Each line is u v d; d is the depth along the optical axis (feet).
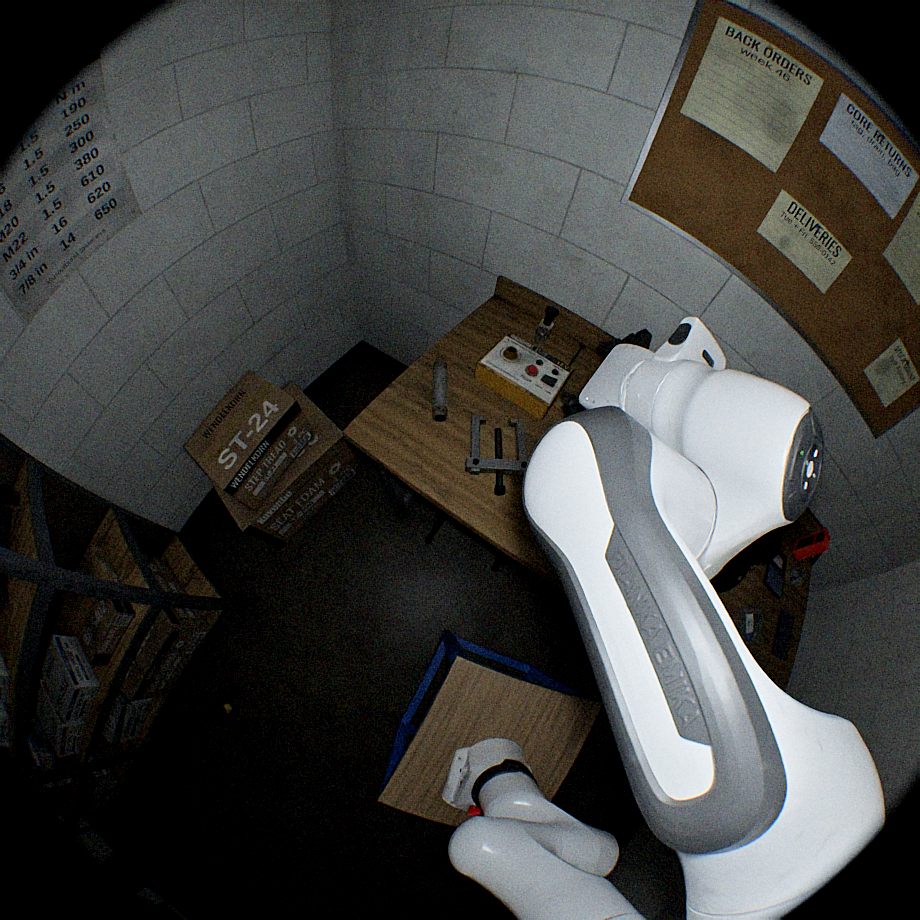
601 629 0.381
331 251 3.398
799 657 2.232
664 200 1.367
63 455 1.328
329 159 2.283
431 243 2.877
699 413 0.573
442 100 1.437
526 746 1.678
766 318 1.496
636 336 1.161
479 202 2.220
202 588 3.107
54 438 1.173
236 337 2.976
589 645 0.388
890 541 1.243
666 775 0.189
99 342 1.369
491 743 1.636
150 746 1.801
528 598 4.108
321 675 3.314
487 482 2.071
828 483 1.794
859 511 1.563
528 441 2.237
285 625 3.522
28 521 0.676
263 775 2.374
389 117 1.713
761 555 1.476
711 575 0.586
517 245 2.415
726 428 0.496
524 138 1.529
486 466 2.028
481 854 0.541
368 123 1.821
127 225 1.013
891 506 1.154
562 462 0.546
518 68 0.998
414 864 1.963
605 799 2.695
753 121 0.504
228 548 3.810
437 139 1.805
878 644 0.989
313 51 0.909
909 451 0.816
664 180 1.249
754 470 0.430
